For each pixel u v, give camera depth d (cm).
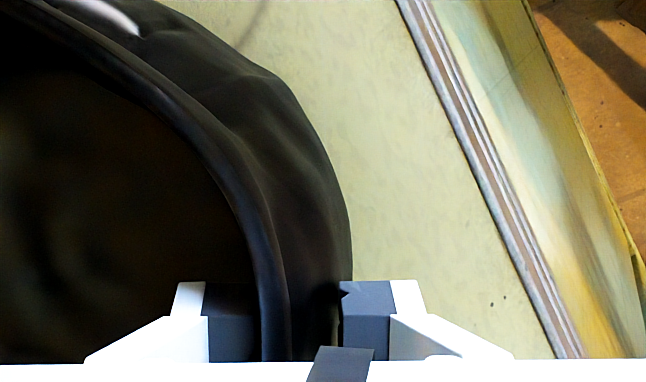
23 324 24.3
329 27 22.7
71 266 23.9
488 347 15.6
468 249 22.9
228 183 15.4
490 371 13.3
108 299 23.8
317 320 17.9
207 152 15.4
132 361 15.0
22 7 15.8
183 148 22.5
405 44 22.4
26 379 13.0
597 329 40.1
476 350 15.4
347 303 17.4
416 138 22.7
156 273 23.4
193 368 13.4
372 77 22.7
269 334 15.8
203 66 18.4
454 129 22.4
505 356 15.3
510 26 63.9
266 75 20.4
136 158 22.9
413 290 17.8
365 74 22.7
